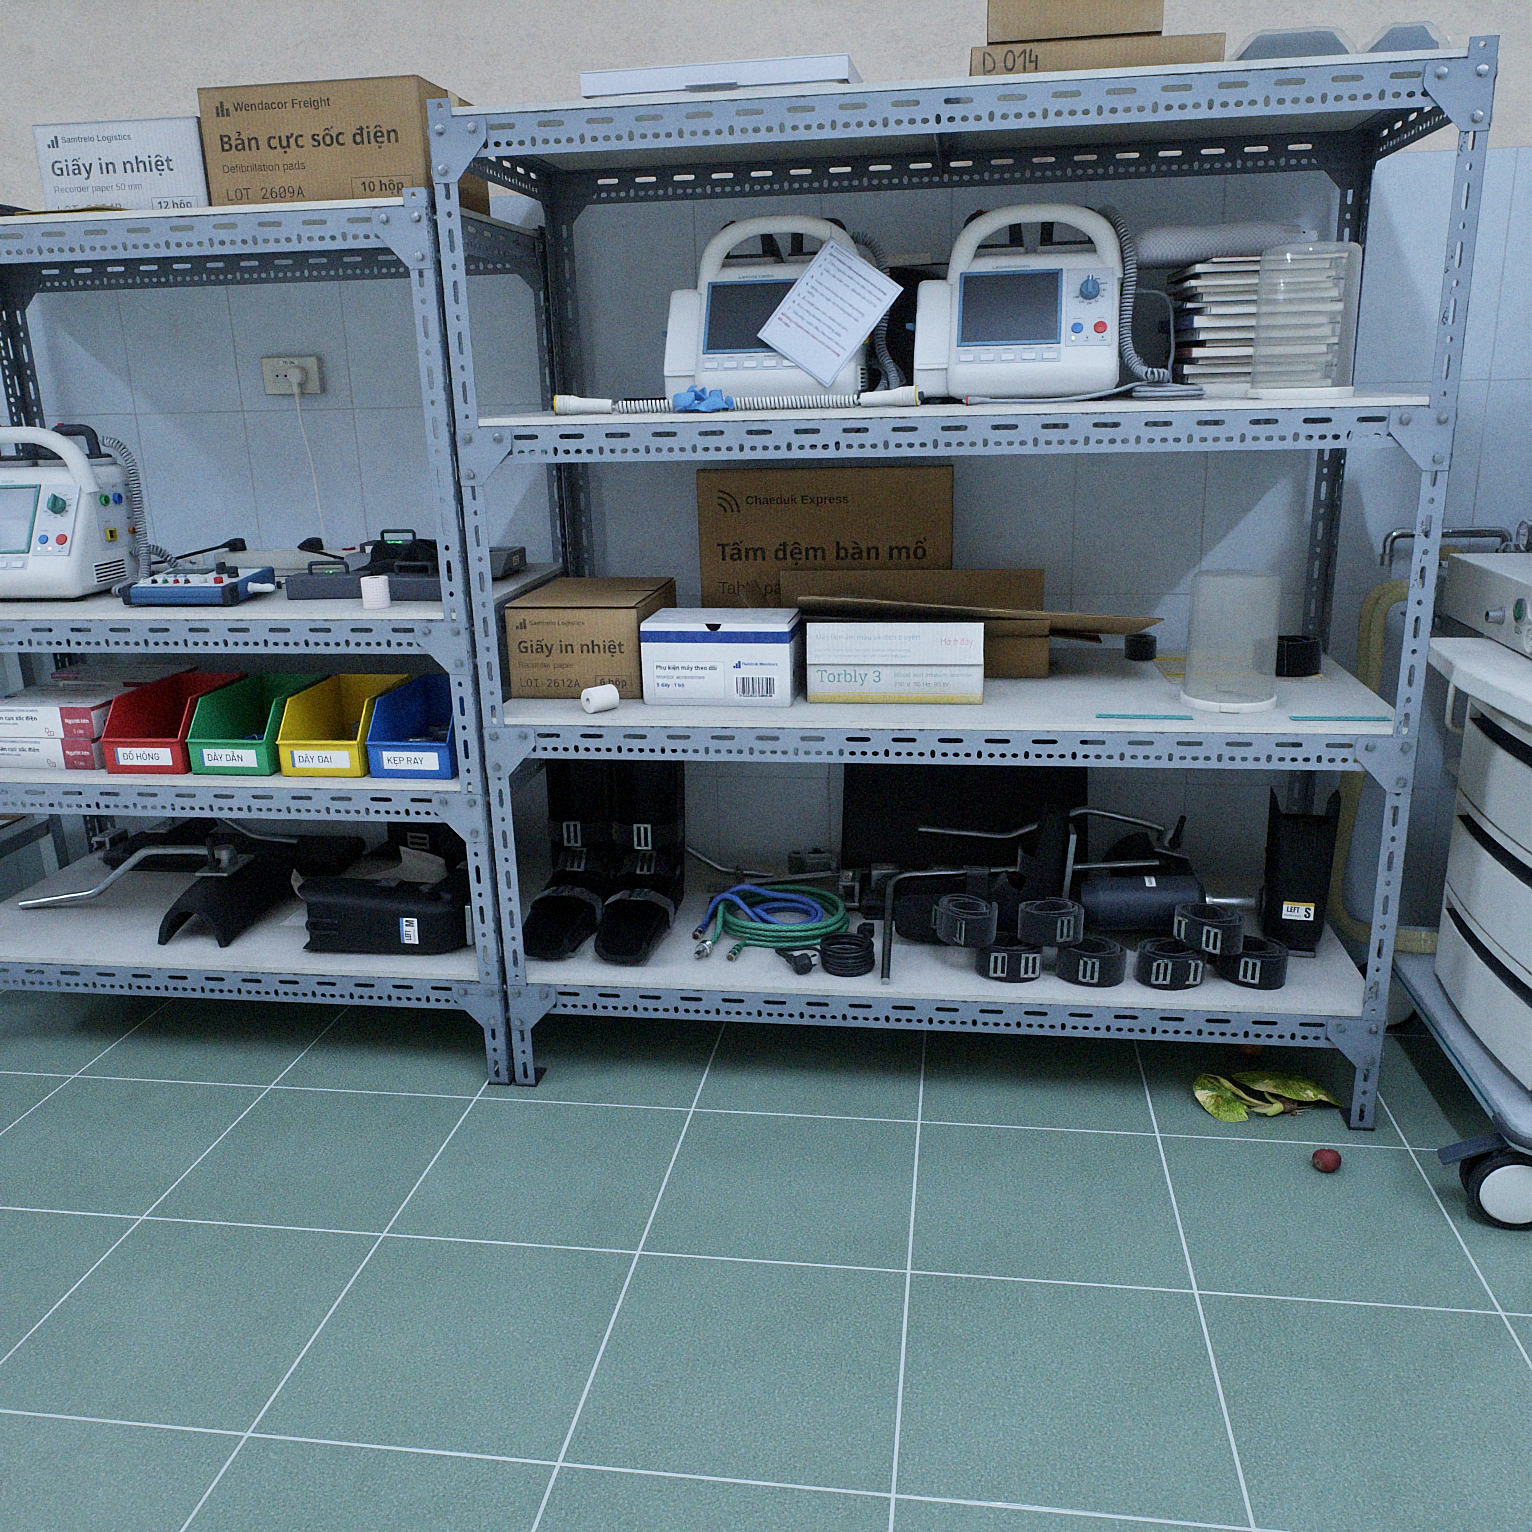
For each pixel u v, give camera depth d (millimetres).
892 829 2726
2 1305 1885
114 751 2391
